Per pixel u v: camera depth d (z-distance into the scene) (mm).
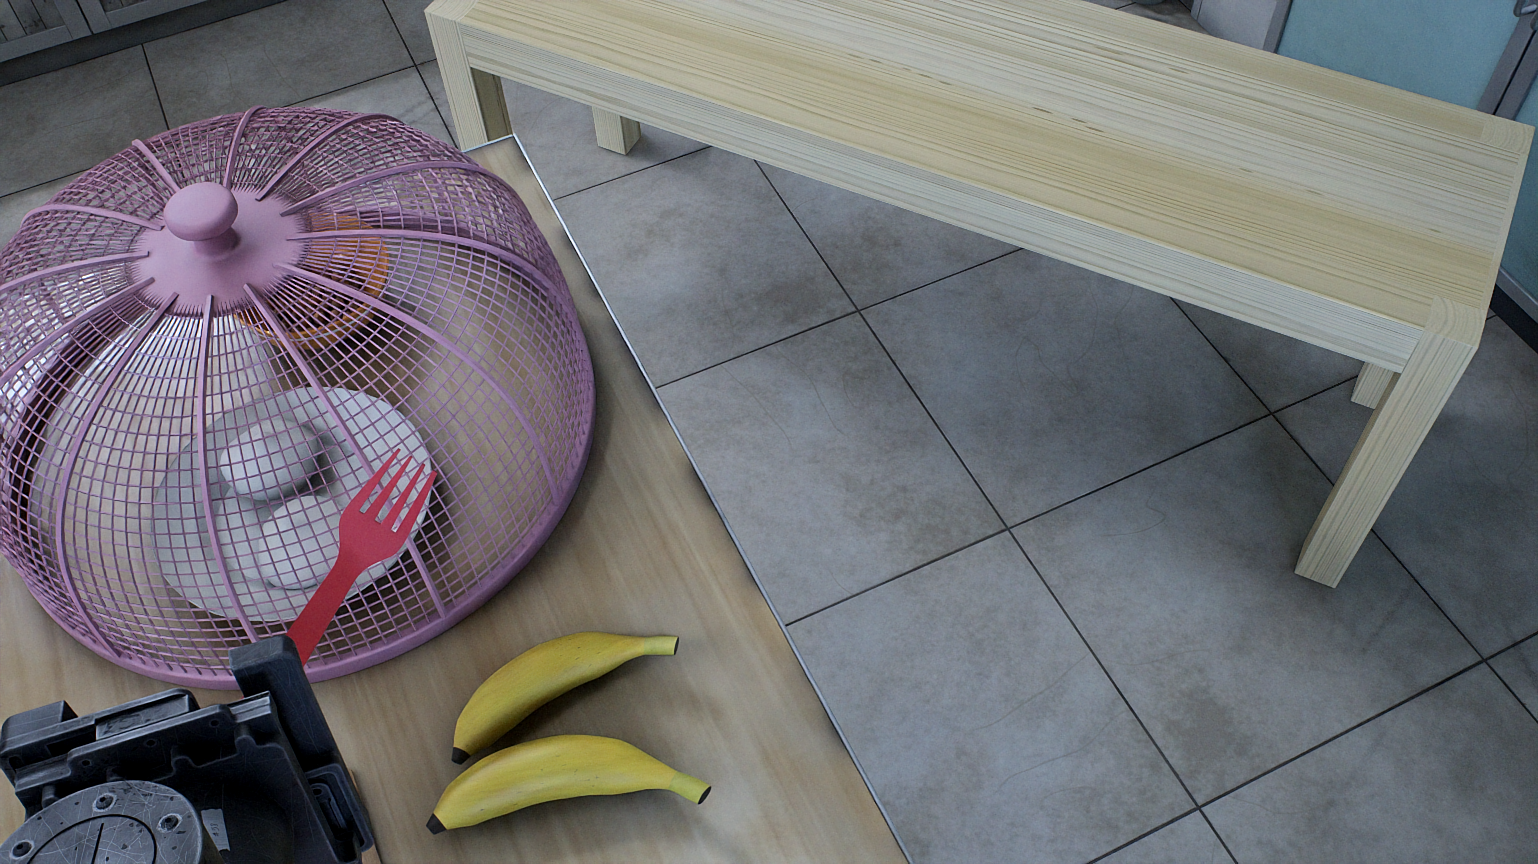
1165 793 1517
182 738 441
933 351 1892
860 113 1508
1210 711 1572
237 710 448
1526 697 1570
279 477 839
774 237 2025
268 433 848
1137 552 1697
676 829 735
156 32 2325
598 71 1574
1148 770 1533
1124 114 1496
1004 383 1856
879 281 1969
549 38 1598
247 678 459
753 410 1841
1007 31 1583
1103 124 1487
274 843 446
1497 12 1660
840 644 1635
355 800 499
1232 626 1634
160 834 351
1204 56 1549
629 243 2026
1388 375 1757
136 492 872
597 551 838
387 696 785
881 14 1607
